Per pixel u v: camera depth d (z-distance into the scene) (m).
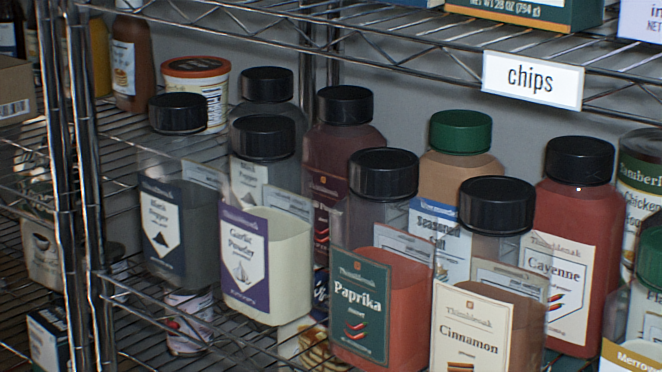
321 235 1.160
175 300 1.540
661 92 1.155
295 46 0.863
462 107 1.343
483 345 0.857
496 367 0.856
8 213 2.220
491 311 0.842
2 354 1.890
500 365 0.853
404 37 0.782
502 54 0.725
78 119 1.104
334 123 1.108
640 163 1.021
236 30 1.588
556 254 0.964
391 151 0.933
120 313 2.030
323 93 1.118
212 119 1.442
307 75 1.449
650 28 0.752
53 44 1.111
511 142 1.307
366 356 0.949
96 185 1.133
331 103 1.099
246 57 1.589
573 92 0.696
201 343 1.070
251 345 1.014
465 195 0.833
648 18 0.751
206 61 1.466
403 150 0.933
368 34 1.415
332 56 0.836
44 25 1.101
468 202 0.832
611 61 1.185
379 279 0.911
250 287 1.041
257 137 0.985
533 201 0.833
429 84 1.369
